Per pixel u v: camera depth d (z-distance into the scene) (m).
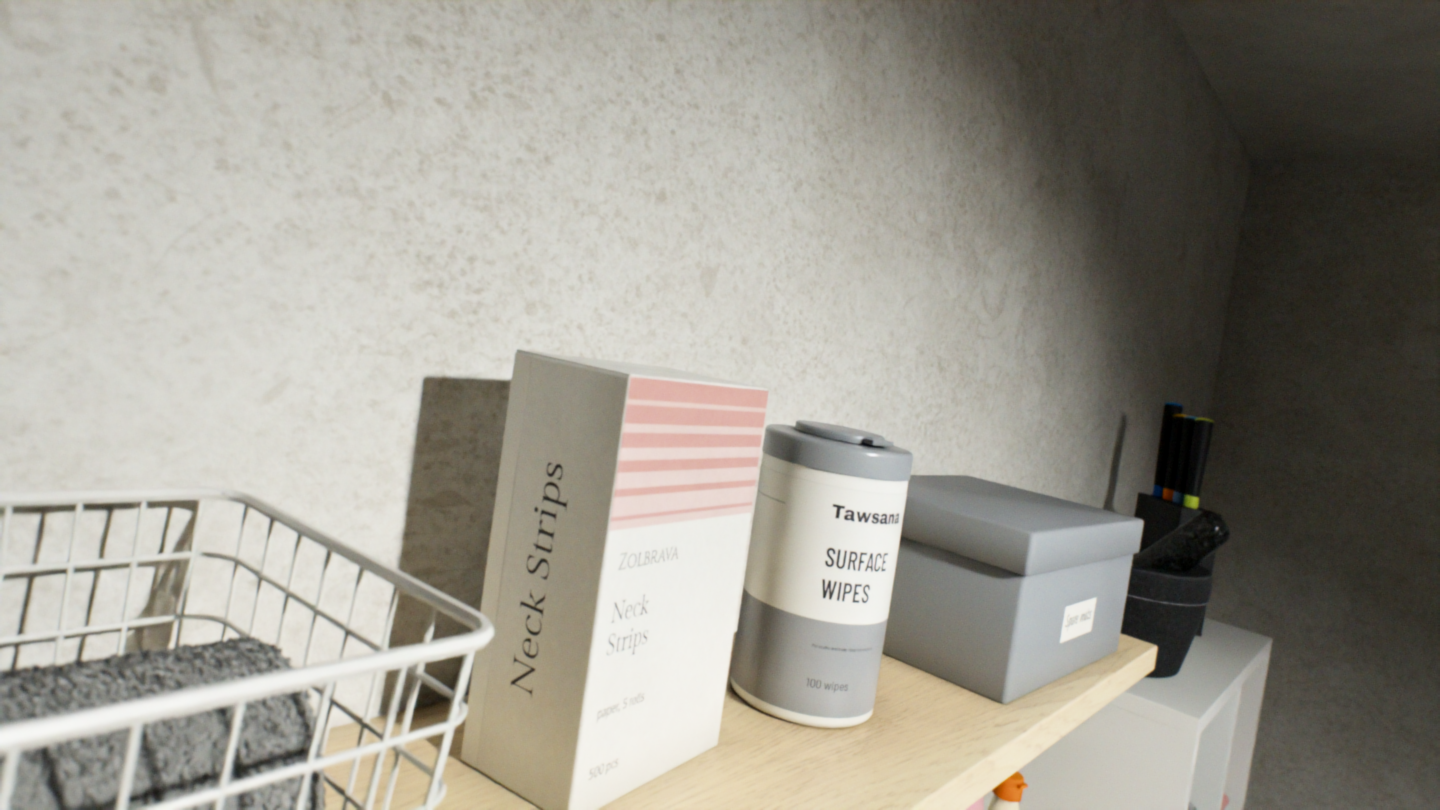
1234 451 2.131
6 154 0.328
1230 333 2.150
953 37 0.884
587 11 0.526
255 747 0.280
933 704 0.644
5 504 0.323
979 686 0.681
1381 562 1.942
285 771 0.226
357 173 0.432
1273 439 2.082
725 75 0.629
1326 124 1.821
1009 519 0.702
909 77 0.828
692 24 0.596
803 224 0.729
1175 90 1.534
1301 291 2.063
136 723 0.193
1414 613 1.902
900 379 0.898
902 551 0.731
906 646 0.724
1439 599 1.878
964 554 0.691
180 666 0.287
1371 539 1.956
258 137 0.395
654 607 0.441
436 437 0.487
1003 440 1.139
